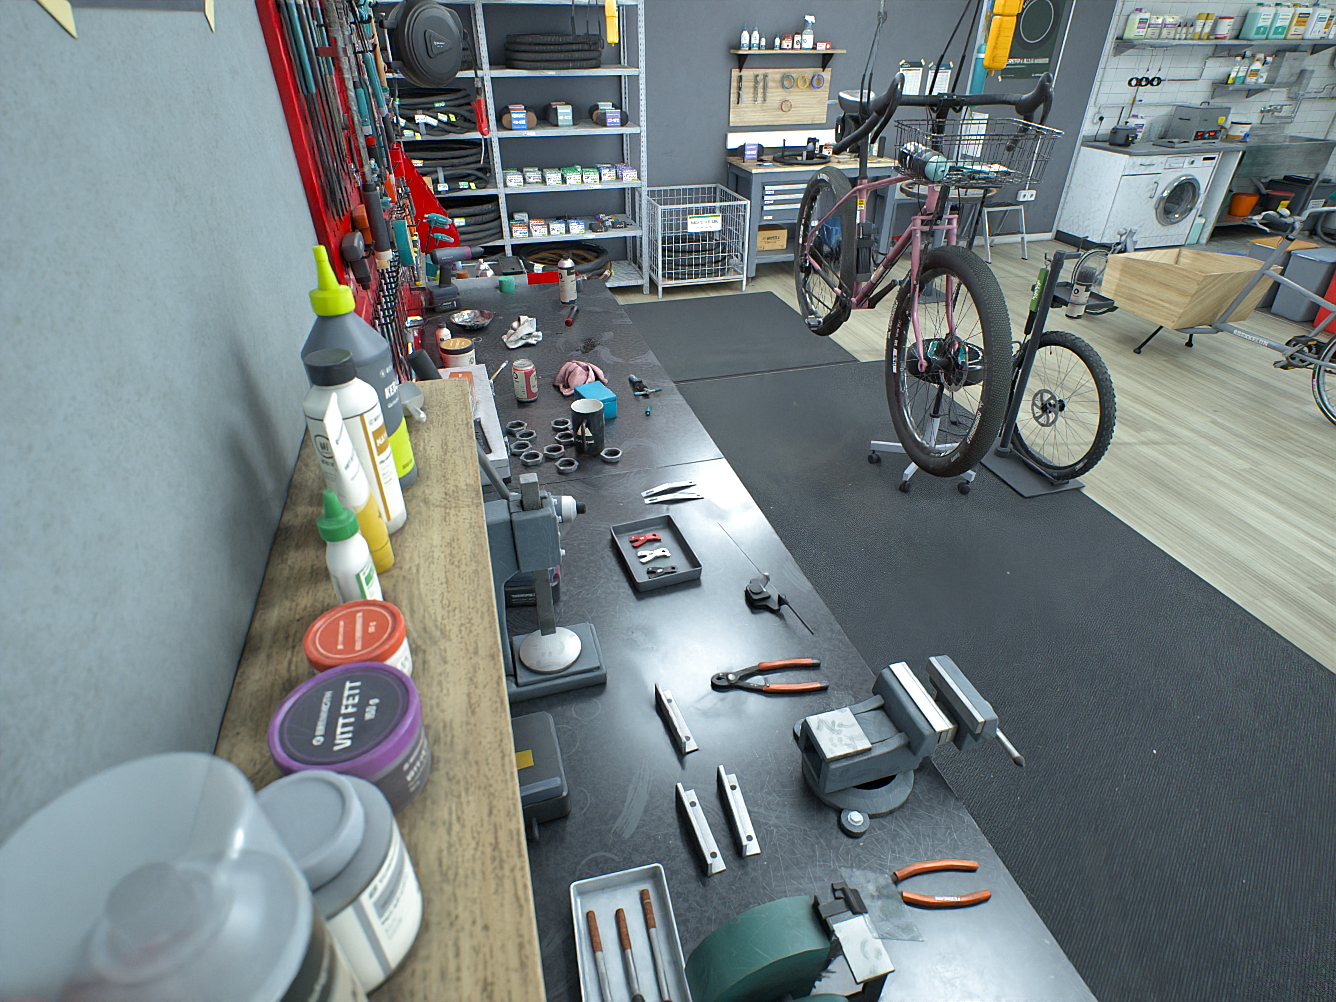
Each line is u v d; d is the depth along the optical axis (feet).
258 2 2.903
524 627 4.374
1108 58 21.195
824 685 3.955
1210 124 21.856
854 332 16.815
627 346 8.144
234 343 2.001
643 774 3.525
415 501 2.225
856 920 2.551
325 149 3.324
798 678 4.044
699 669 4.097
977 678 7.943
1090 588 9.214
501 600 3.625
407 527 2.111
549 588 3.734
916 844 3.231
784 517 10.501
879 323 17.323
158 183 1.654
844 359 15.412
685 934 2.909
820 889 3.062
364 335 2.025
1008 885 3.080
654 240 19.637
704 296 18.959
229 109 2.311
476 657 1.683
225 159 2.186
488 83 15.554
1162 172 21.681
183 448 1.562
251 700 1.574
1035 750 7.161
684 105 18.700
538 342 8.233
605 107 17.284
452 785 1.401
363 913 1.011
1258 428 12.919
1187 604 8.968
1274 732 7.355
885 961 2.440
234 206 2.201
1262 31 21.507
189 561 1.503
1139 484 11.336
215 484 1.707
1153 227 22.675
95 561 1.162
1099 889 6.016
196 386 1.687
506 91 17.415
